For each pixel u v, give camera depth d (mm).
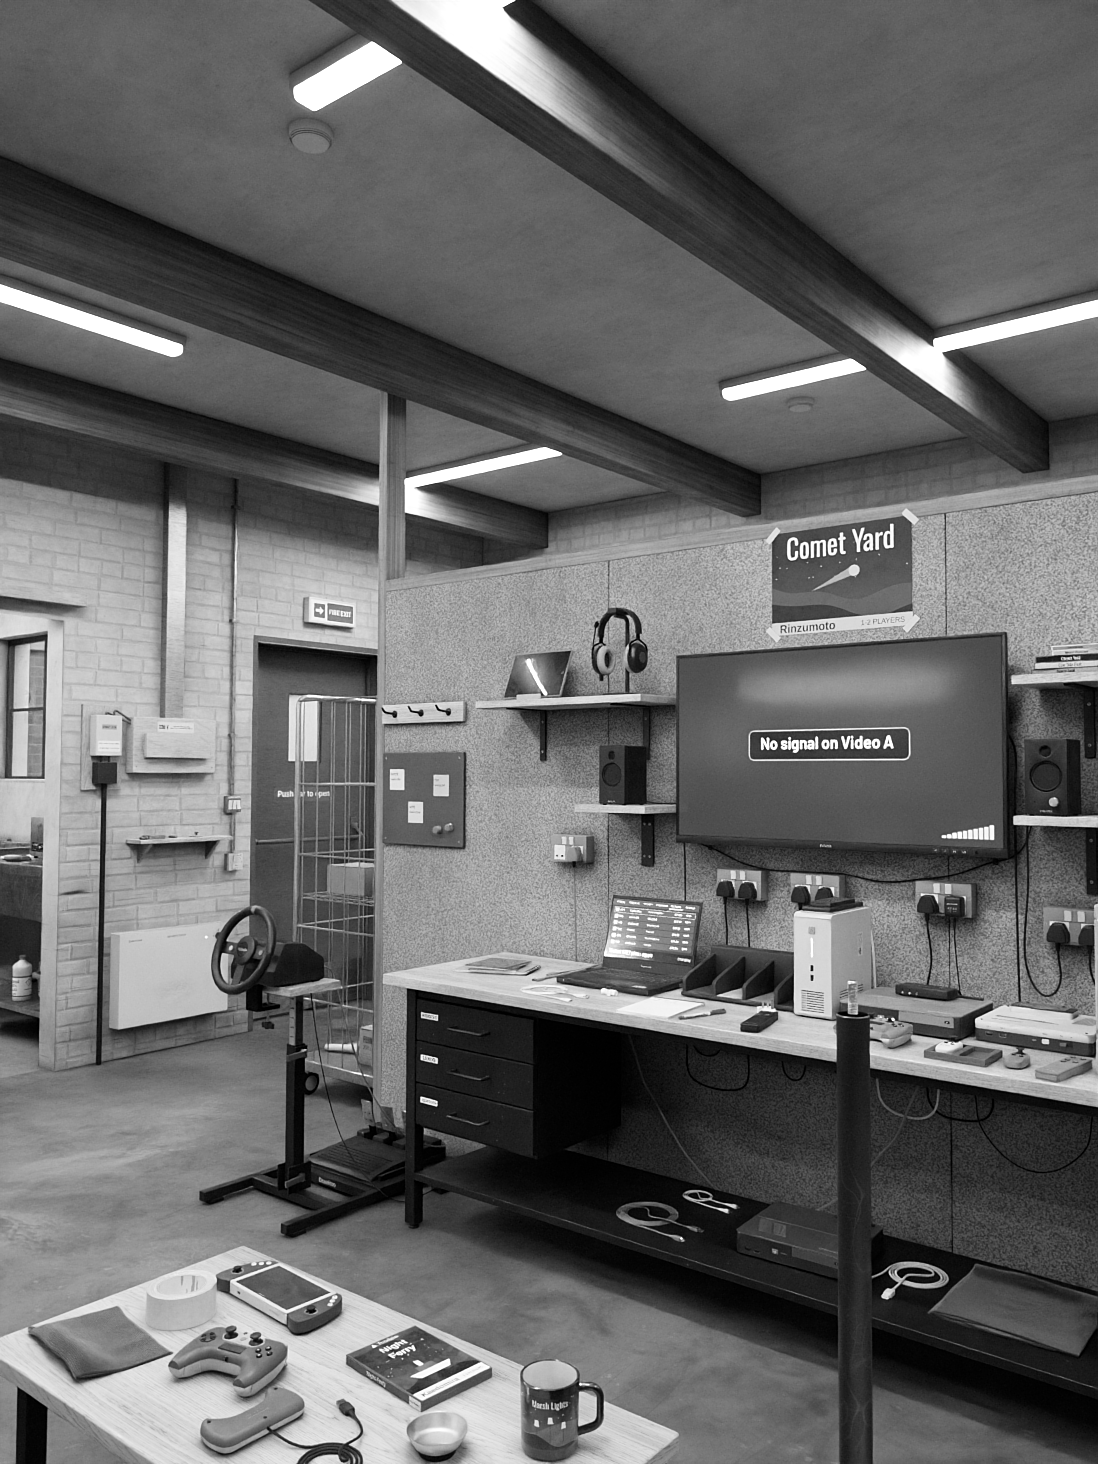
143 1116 4545
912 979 3042
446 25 2220
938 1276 2734
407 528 7022
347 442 5684
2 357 4535
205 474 5913
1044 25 2503
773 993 3081
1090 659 2629
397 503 4438
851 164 3076
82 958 5338
